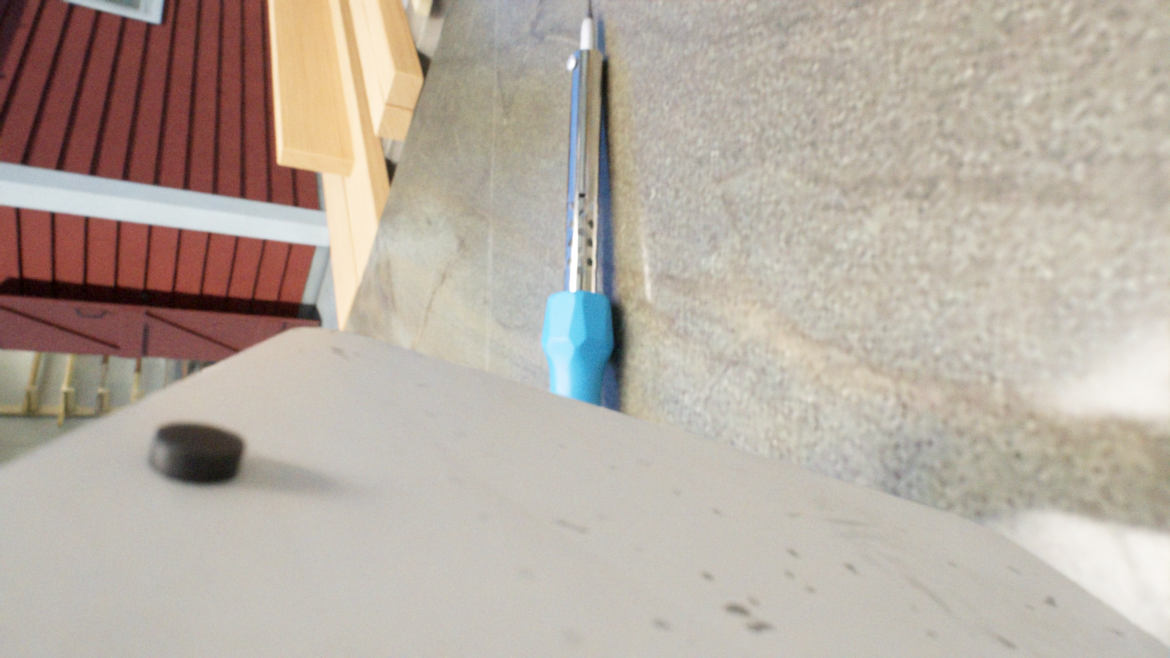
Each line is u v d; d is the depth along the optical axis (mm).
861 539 64
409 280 535
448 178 480
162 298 4792
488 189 418
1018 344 154
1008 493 153
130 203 4246
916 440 172
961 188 168
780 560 52
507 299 382
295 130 921
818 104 208
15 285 4425
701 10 259
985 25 167
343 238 946
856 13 199
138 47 5243
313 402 53
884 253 185
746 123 234
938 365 169
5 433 6963
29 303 4193
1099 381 141
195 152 4750
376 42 845
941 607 54
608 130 308
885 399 181
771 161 222
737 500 63
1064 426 145
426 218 513
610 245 298
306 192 4921
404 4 3809
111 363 7883
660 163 273
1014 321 155
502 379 79
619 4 309
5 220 4123
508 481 50
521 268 370
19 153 4142
